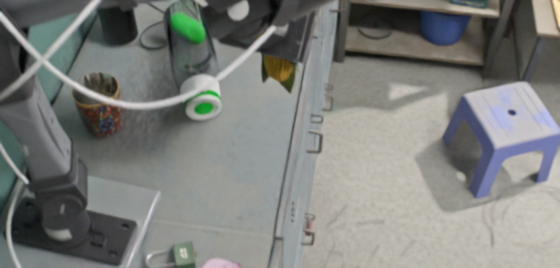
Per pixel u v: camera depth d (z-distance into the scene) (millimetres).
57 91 1225
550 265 2114
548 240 2173
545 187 2308
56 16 660
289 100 1193
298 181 1157
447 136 2406
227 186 1074
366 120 2501
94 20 1360
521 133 2139
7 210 1042
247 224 1029
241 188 1072
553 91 2600
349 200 2273
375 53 2730
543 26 2200
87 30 1330
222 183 1078
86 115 1078
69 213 898
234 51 1272
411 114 2520
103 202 1032
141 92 1204
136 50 1274
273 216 1038
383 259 2130
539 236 2183
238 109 1179
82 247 969
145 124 1155
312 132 1344
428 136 2453
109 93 1140
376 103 2555
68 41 1246
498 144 2111
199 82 1117
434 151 2408
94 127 1100
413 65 2687
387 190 2300
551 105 2553
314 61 1292
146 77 1228
